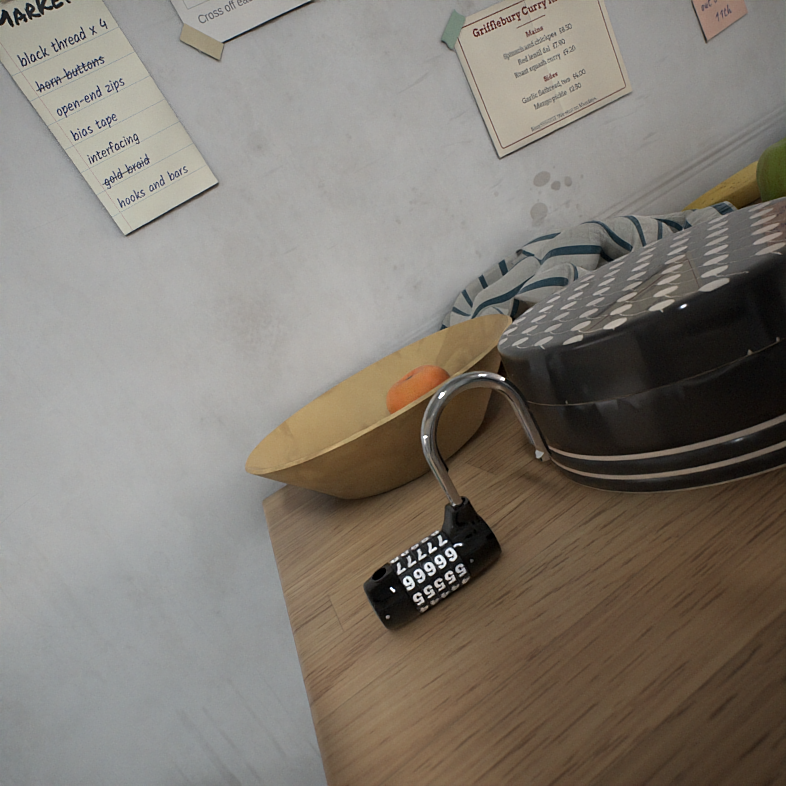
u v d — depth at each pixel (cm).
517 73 56.9
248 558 53.1
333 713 19.3
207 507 51.4
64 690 49.1
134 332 48.1
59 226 45.6
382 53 52.5
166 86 47.1
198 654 52.4
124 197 46.6
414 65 53.6
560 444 23.9
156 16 46.4
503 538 23.8
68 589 48.4
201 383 50.2
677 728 12.7
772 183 42.5
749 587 15.1
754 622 14.1
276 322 51.8
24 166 44.5
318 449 47.2
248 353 51.2
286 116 50.3
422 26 53.5
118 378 48.1
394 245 54.7
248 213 50.1
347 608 25.4
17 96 44.0
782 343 17.4
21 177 44.5
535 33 57.1
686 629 14.9
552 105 58.4
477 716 15.9
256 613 53.8
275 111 50.0
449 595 22.1
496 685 16.6
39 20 43.9
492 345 32.4
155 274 48.2
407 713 17.4
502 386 21.5
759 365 17.6
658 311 18.0
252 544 53.1
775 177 42.1
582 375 20.3
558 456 24.9
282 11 49.2
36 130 44.6
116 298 47.4
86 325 46.9
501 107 56.7
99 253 46.7
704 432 18.8
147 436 49.2
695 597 15.7
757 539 16.4
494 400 42.6
